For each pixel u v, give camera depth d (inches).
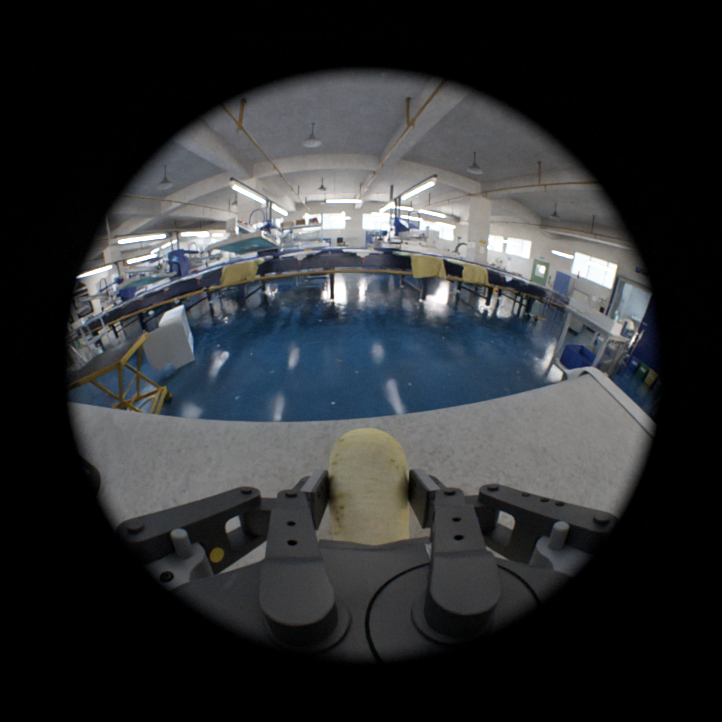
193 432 5.86
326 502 3.76
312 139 82.31
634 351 70.85
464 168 132.85
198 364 63.55
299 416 47.33
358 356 71.03
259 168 128.08
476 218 193.64
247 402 49.63
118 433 4.30
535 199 132.75
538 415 7.10
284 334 84.87
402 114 61.63
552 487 4.01
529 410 7.45
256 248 92.40
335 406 50.89
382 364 67.34
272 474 5.20
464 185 164.79
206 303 147.80
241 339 81.23
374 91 39.78
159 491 3.35
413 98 42.75
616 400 6.95
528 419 6.98
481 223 194.31
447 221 437.71
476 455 5.87
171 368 60.03
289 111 52.35
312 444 6.34
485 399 53.25
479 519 2.11
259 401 50.43
